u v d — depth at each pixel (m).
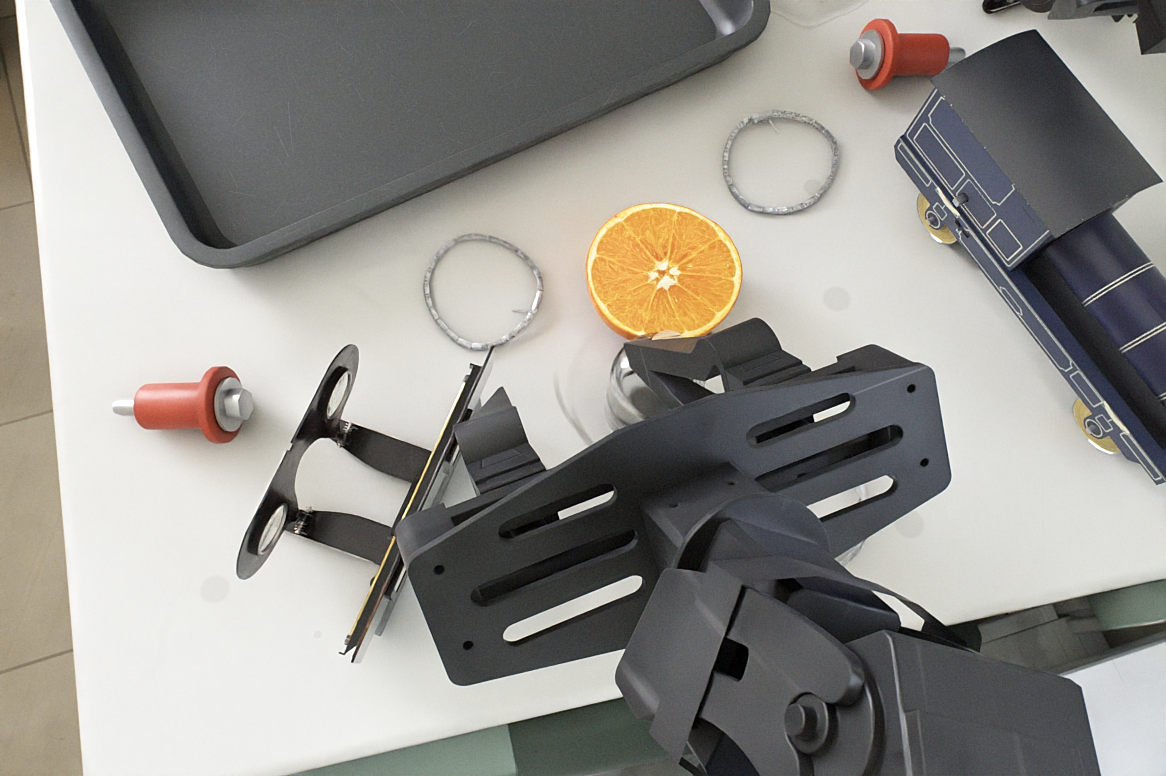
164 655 0.461
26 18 0.559
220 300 0.513
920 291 0.529
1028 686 0.189
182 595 0.469
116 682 0.457
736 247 0.533
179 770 0.447
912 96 0.564
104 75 0.514
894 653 0.177
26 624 1.275
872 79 0.552
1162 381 0.455
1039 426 0.509
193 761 0.448
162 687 0.457
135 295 0.513
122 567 0.472
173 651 0.462
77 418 0.493
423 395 0.502
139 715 0.453
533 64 0.558
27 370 1.373
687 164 0.547
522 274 0.524
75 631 0.464
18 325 1.392
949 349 0.520
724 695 0.203
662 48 0.564
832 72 0.567
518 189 0.539
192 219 0.510
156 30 0.555
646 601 0.289
